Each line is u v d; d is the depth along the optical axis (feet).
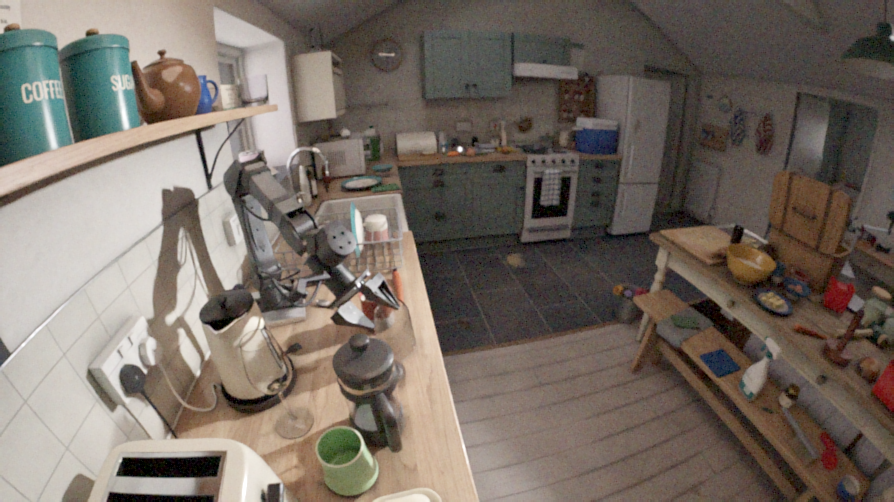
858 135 8.573
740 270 3.739
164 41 1.860
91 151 0.757
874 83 3.824
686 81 11.766
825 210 2.978
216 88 2.250
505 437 4.802
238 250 3.336
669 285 8.288
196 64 2.403
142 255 1.747
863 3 2.538
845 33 3.582
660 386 5.291
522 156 9.417
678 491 3.451
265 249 2.712
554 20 9.428
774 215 4.011
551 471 4.174
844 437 3.021
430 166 9.219
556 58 9.132
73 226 1.168
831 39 4.116
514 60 9.002
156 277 1.884
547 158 9.584
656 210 13.785
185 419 1.823
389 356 1.647
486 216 10.205
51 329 0.945
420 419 1.968
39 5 0.691
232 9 2.981
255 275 2.732
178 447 1.059
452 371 6.178
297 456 1.692
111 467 0.884
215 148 2.910
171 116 1.549
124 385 1.276
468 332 7.187
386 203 6.356
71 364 1.031
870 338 2.267
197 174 2.567
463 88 9.202
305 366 2.384
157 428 1.580
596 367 5.964
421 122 10.442
